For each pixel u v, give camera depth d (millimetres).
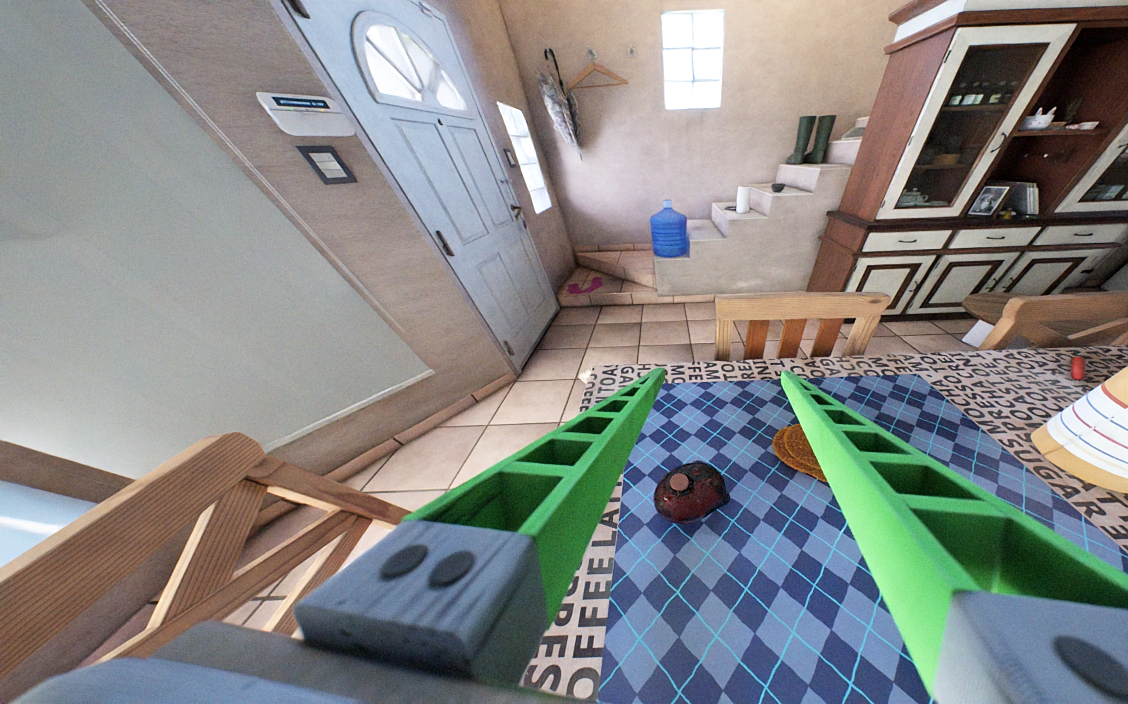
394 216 1048
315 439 1102
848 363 754
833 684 306
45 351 645
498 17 1814
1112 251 2320
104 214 641
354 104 905
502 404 1562
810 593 368
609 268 2748
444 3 1341
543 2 1833
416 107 1136
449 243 1271
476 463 1264
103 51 584
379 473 1238
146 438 787
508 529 60
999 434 560
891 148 1527
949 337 1967
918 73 1343
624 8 1859
